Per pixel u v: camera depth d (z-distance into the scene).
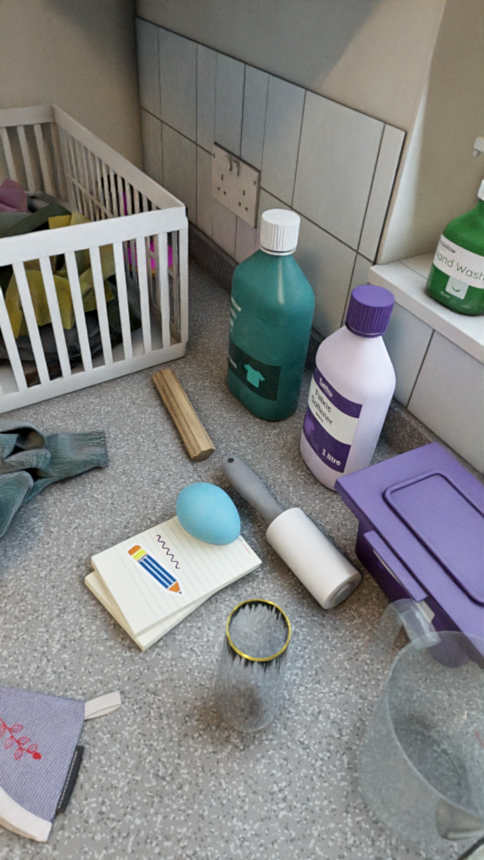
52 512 0.652
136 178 0.815
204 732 0.490
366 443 0.642
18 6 0.949
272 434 0.770
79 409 0.783
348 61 0.637
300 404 0.820
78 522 0.644
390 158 0.623
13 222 0.767
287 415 0.786
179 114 1.011
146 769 0.466
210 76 0.884
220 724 0.495
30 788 0.443
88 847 0.426
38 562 0.602
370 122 0.631
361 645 0.556
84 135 0.935
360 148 0.656
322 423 0.656
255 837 0.437
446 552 0.516
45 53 1.010
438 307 0.630
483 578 0.498
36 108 1.012
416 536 0.528
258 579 0.604
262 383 0.744
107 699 0.501
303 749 0.485
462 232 0.580
